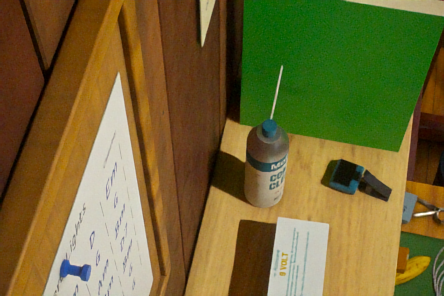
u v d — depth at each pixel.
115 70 0.439
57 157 0.350
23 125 0.353
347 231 1.052
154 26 0.581
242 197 1.076
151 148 0.550
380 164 1.101
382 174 1.093
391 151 1.111
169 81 0.680
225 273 1.023
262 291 1.012
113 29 0.401
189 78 0.780
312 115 1.076
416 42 0.913
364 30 0.913
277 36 0.953
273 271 0.967
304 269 0.968
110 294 0.523
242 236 1.048
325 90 1.024
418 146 2.743
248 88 1.054
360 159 1.105
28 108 0.355
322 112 1.066
